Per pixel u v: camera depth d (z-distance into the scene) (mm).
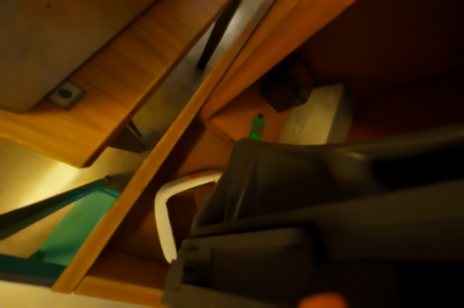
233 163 102
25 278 198
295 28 85
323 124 302
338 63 319
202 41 1152
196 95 244
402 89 292
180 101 1043
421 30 227
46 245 568
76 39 161
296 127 341
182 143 291
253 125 316
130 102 217
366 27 252
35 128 171
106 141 207
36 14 119
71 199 450
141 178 200
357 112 342
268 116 349
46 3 120
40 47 136
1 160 658
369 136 291
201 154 308
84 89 194
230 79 148
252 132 310
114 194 675
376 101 321
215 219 70
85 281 169
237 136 305
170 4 253
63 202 408
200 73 1127
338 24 266
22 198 680
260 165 80
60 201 398
